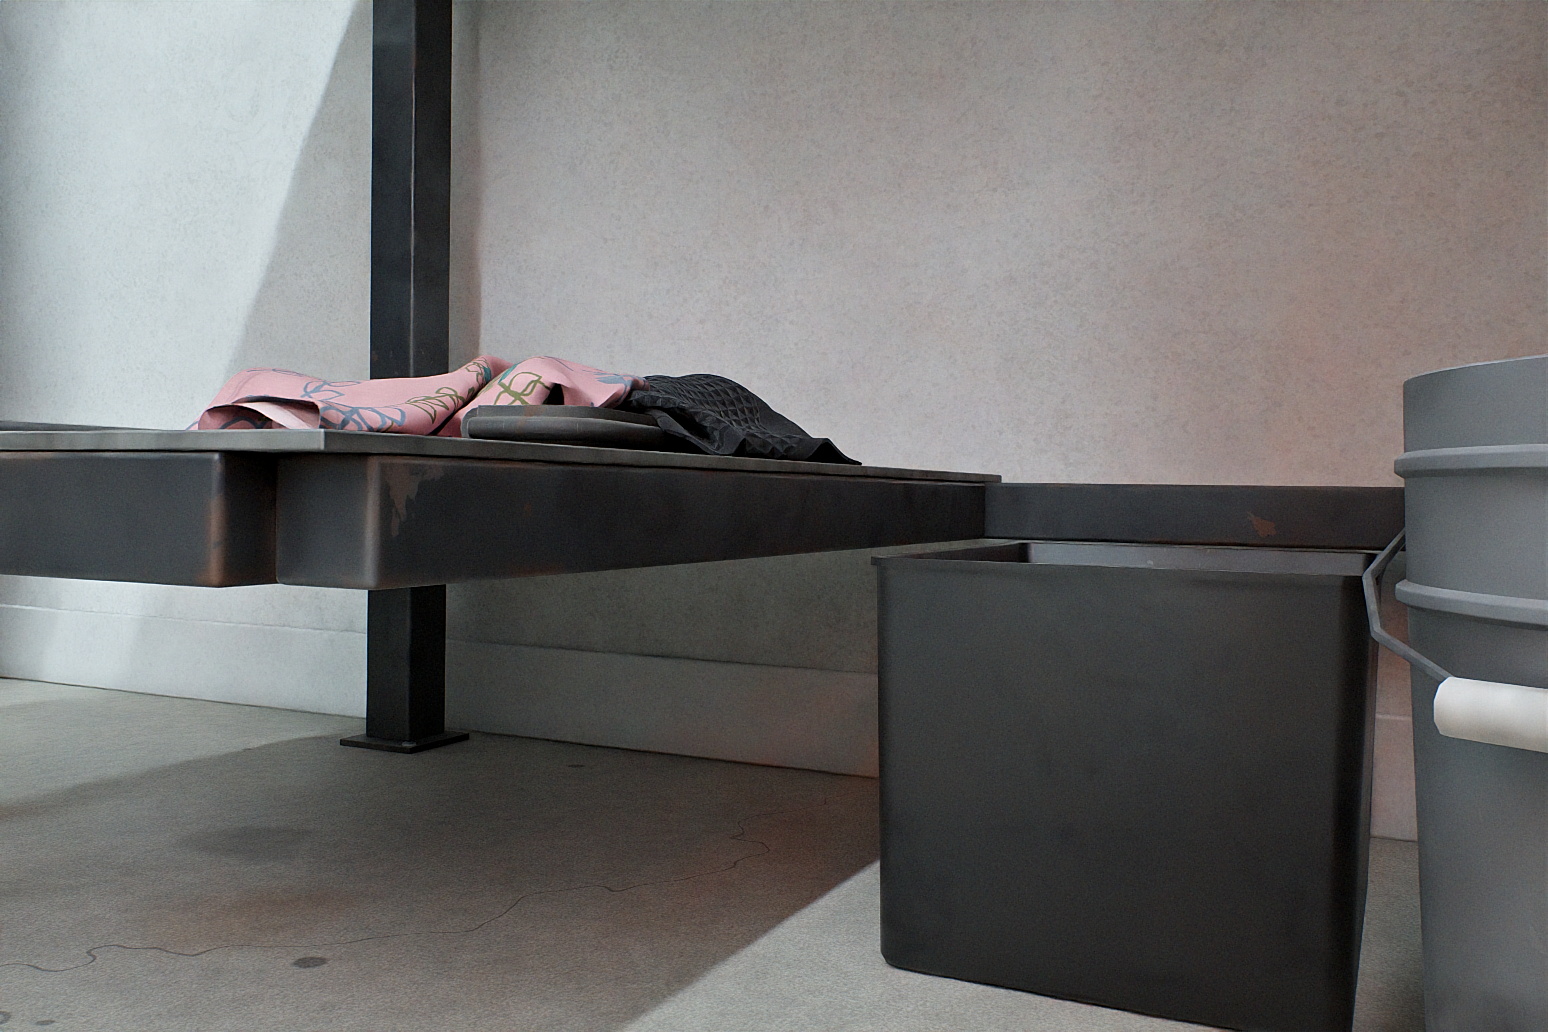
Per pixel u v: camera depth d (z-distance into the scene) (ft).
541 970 2.067
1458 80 2.906
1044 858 1.973
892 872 2.081
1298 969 1.822
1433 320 2.932
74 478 1.329
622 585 3.864
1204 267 3.142
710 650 3.738
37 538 1.354
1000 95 3.355
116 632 4.765
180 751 3.712
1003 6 3.349
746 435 2.341
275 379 2.187
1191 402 3.159
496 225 4.049
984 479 3.032
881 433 3.505
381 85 3.797
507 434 1.887
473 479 1.375
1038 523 2.992
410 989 1.981
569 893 2.462
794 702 3.589
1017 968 1.997
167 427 4.686
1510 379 1.135
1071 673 1.947
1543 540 1.108
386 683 3.813
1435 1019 1.302
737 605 3.699
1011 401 3.350
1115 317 3.235
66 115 4.900
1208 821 1.868
